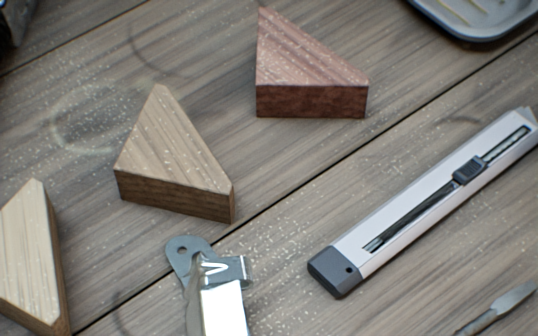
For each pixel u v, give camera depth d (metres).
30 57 0.538
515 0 0.559
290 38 0.503
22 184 0.482
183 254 0.452
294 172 0.486
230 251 0.456
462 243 0.459
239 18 0.556
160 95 0.478
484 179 0.472
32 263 0.417
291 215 0.469
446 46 0.542
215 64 0.533
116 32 0.550
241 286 0.405
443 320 0.433
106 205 0.474
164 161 0.452
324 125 0.505
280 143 0.498
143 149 0.457
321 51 0.497
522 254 0.455
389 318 0.434
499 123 0.490
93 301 0.440
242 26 0.552
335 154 0.493
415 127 0.504
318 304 0.438
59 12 0.560
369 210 0.471
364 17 0.557
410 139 0.499
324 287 0.443
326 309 0.437
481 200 0.475
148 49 0.541
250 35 0.548
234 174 0.485
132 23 0.554
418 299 0.440
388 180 0.483
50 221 0.441
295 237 0.461
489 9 0.557
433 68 0.531
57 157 0.493
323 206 0.473
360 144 0.499
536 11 0.539
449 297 0.440
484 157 0.481
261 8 0.517
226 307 0.390
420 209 0.457
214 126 0.505
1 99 0.518
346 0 0.566
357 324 0.432
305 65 0.491
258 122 0.507
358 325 0.432
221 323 0.387
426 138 0.500
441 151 0.494
